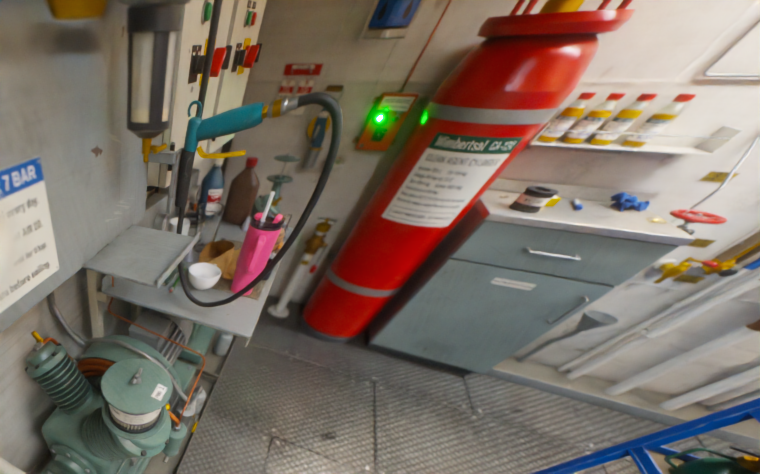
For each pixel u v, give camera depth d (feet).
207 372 4.839
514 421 5.190
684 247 4.340
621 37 3.586
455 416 5.288
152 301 2.848
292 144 5.694
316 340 6.713
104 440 2.184
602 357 5.374
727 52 3.339
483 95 3.598
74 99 1.199
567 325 5.498
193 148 1.766
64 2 0.756
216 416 5.419
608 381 5.705
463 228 4.741
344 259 5.648
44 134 1.136
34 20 0.937
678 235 3.635
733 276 4.232
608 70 3.756
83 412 2.807
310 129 5.241
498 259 4.515
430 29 4.172
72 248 1.569
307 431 5.163
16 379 3.085
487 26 3.500
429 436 5.038
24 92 1.000
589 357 5.549
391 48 4.433
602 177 4.286
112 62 1.306
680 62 3.517
